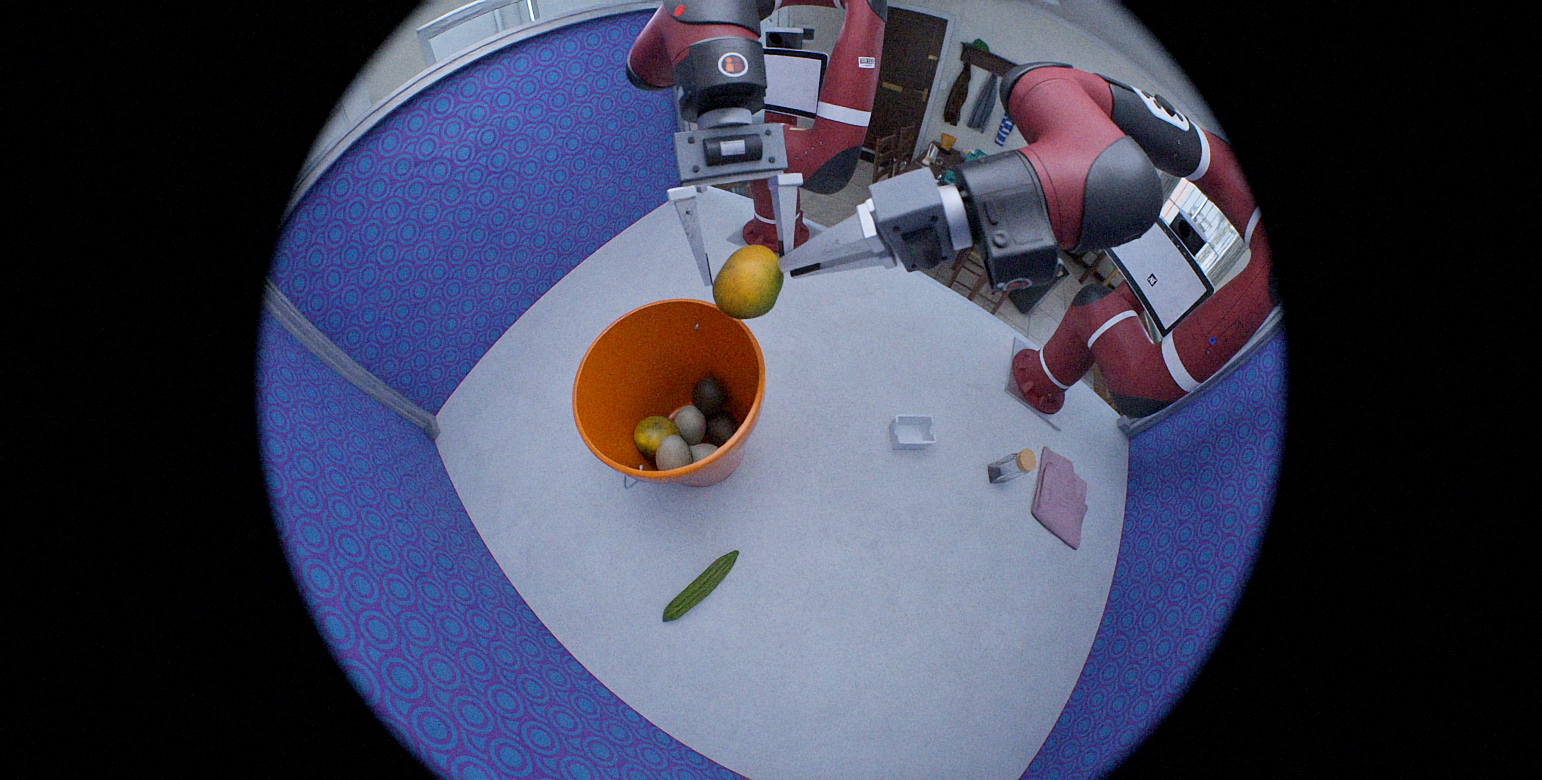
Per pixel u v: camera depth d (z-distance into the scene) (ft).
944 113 8.027
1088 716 0.658
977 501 1.878
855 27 0.996
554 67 1.350
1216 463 0.767
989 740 0.954
